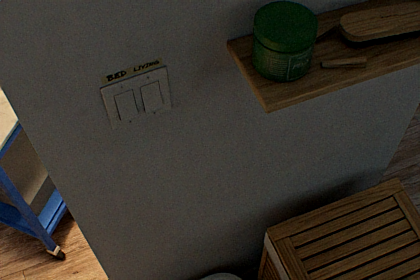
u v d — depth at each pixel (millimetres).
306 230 1381
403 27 770
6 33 668
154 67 830
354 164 1435
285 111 1077
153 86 858
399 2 844
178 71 858
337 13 841
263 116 1065
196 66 863
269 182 1341
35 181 1873
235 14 787
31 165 1907
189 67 859
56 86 789
